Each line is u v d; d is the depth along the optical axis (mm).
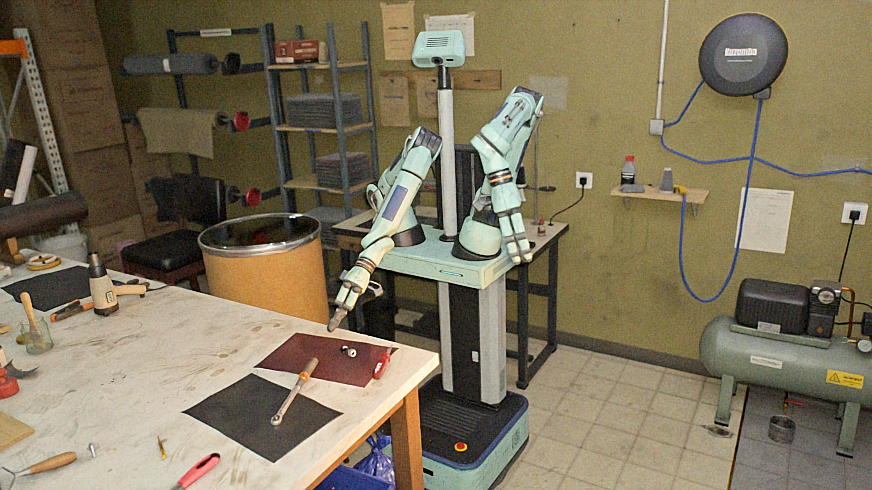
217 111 3826
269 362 1906
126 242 4156
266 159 4373
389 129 3754
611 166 3131
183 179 3420
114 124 4435
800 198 2744
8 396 1784
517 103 1623
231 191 3990
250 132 4369
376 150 3822
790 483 2476
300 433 1563
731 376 2807
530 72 3191
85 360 1974
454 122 3511
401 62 3563
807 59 2569
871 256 2676
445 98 2141
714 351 2788
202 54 3718
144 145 4685
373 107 3737
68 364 1954
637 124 3001
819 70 2560
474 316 2501
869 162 2573
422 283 4004
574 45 3035
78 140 4234
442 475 2336
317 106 3581
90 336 2133
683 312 3180
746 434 2774
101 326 2204
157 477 1432
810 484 2465
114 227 4553
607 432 2832
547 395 3133
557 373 3323
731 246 2958
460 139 3526
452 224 2299
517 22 3143
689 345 3220
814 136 2643
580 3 2958
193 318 2231
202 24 4275
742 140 2789
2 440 1569
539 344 3629
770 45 2463
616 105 3023
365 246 1878
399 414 1915
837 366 2559
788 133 2689
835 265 2757
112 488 1404
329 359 1907
